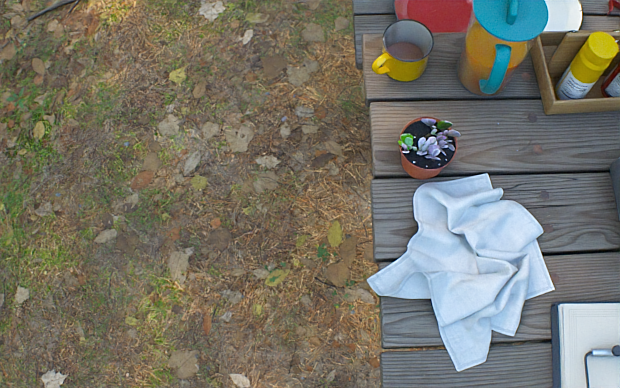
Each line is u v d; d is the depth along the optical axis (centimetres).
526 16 89.0
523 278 93.0
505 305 93.2
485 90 97.2
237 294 174.0
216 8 206.0
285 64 197.2
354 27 150.4
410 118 107.7
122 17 207.4
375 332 168.4
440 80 109.8
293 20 202.9
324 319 170.3
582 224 99.7
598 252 100.9
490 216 98.6
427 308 96.8
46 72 202.0
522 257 97.5
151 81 198.2
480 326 93.1
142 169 187.9
